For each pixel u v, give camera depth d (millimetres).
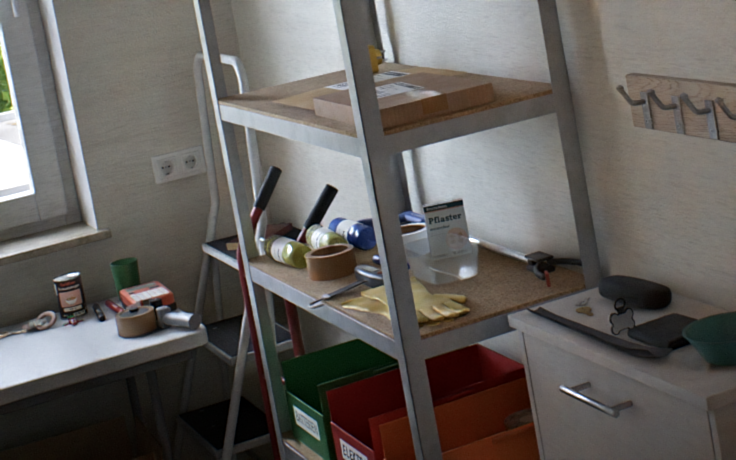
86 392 4666
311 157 4448
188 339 4127
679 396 2350
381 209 2836
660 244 2847
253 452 4572
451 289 3133
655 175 2816
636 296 2718
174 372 4773
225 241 4640
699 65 2623
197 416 4595
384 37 3803
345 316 3110
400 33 3712
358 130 2841
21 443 4592
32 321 4529
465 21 3386
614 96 2889
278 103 3399
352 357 3728
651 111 2749
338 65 4116
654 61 2744
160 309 4209
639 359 2490
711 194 2667
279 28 4475
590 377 2621
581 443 2699
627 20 2797
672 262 2823
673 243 2807
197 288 4798
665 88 2694
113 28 4683
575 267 3158
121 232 4701
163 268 4755
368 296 3139
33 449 4412
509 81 3154
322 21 4157
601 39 2891
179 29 4764
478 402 3230
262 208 4158
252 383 4873
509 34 3214
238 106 3473
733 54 2530
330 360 3706
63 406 4639
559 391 2735
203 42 3605
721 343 2362
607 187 2979
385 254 2843
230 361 4307
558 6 3010
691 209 2732
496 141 3366
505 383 3314
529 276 3129
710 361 2400
